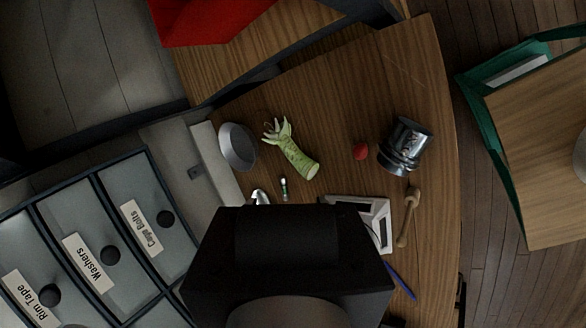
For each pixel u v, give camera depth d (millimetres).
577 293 683
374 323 87
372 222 304
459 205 247
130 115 346
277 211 99
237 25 257
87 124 302
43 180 242
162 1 223
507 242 916
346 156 322
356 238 106
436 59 197
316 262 87
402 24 200
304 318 65
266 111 375
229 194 510
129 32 354
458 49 744
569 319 735
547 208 284
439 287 317
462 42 721
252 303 73
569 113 213
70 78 275
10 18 178
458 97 832
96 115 314
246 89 572
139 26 369
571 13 396
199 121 483
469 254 1090
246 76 338
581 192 231
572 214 252
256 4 220
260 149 428
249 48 287
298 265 87
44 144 245
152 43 394
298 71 304
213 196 498
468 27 678
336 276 84
